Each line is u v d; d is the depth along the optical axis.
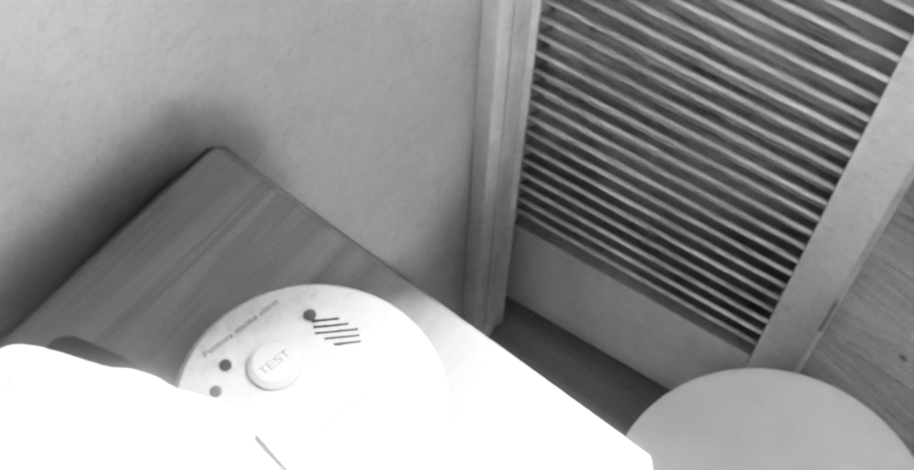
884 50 0.977
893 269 1.669
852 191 1.110
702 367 1.482
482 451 0.699
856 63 1.002
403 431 0.658
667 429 1.098
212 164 0.780
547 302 1.574
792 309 1.293
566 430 0.705
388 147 1.055
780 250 1.239
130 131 0.746
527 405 0.712
